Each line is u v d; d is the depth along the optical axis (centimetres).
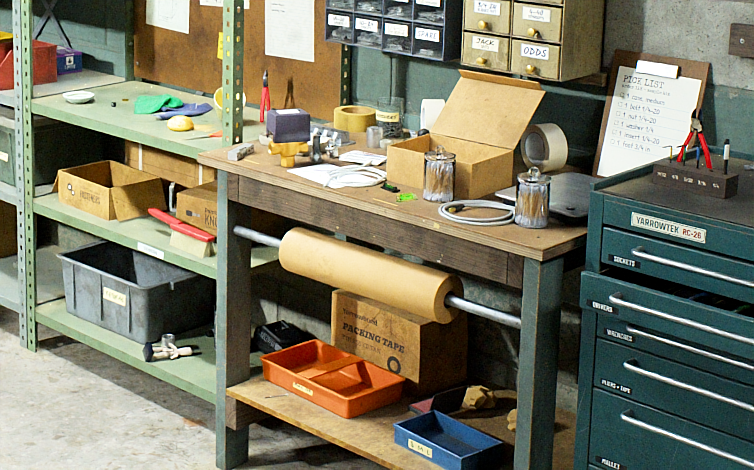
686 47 316.4
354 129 375.5
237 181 351.5
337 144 361.0
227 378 364.9
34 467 372.6
